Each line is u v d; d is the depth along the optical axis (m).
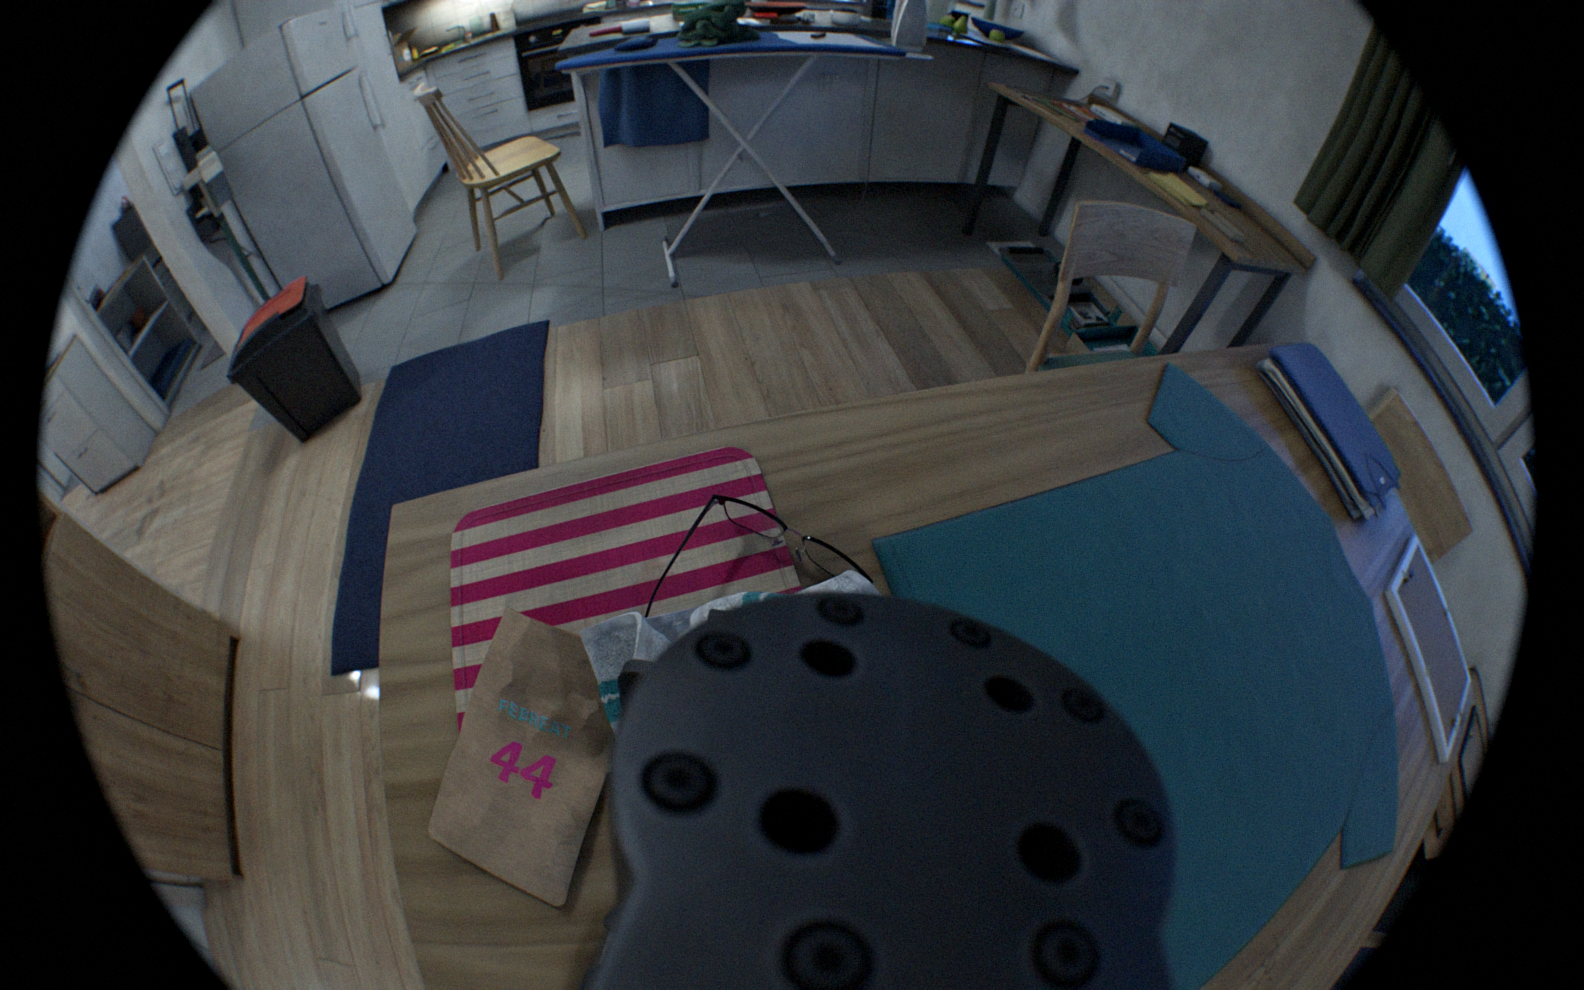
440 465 1.338
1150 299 1.802
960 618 0.069
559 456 1.378
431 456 1.355
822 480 0.465
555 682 0.328
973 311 1.823
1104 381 0.566
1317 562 0.422
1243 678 0.351
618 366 1.579
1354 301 0.866
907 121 1.977
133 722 0.405
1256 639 0.373
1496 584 0.402
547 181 2.441
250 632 0.972
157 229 0.708
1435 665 0.305
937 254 2.040
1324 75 0.596
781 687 0.050
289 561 1.121
